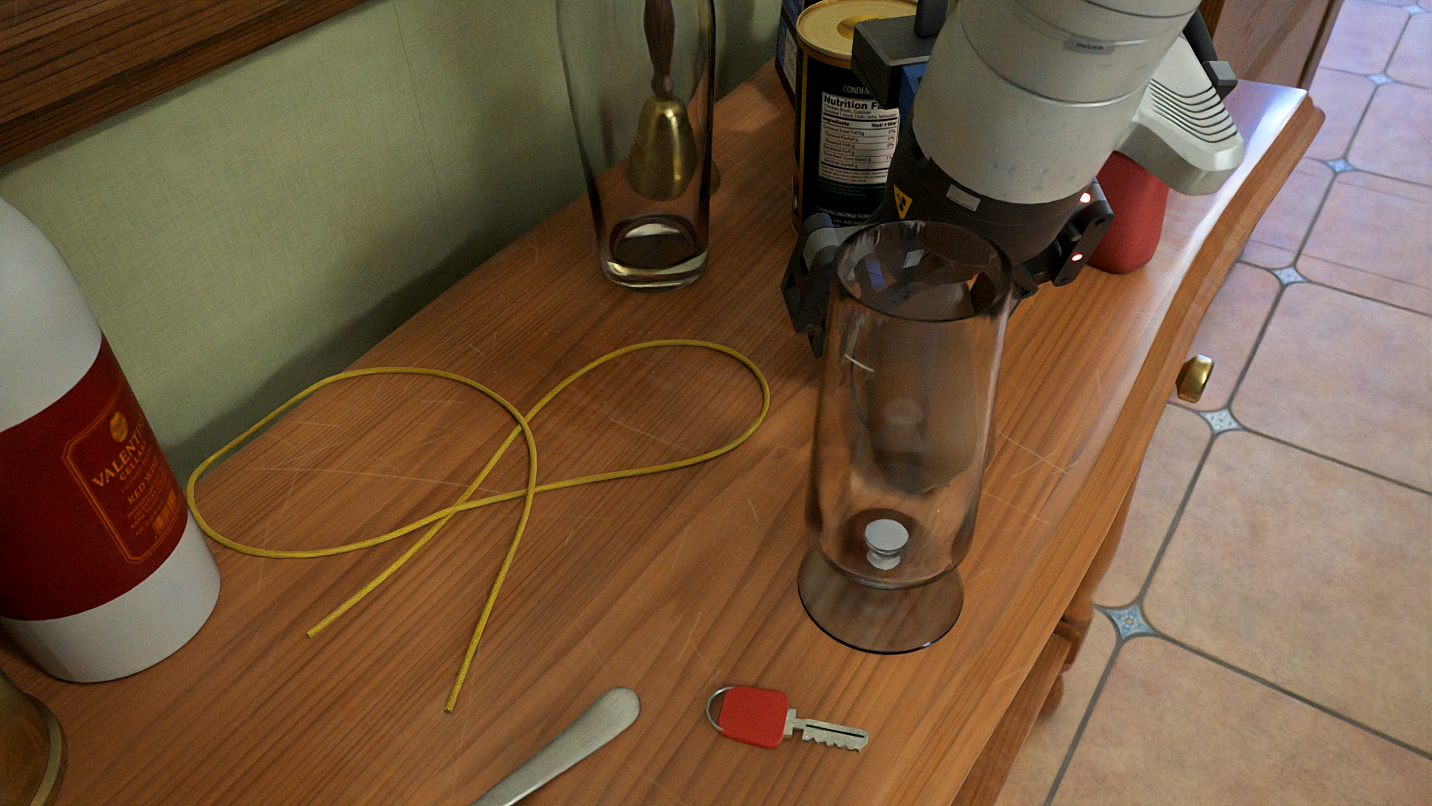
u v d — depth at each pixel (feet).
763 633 1.415
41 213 1.453
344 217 1.892
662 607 1.449
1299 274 6.339
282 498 1.613
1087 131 1.157
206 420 1.804
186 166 1.603
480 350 1.862
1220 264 2.078
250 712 1.345
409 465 1.659
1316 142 7.444
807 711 1.328
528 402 1.760
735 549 1.521
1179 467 5.203
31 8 1.330
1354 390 5.582
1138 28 1.027
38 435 1.120
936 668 1.370
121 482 1.234
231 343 1.789
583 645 1.407
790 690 1.350
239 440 1.737
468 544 1.538
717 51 2.726
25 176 1.418
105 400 1.191
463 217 2.151
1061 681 4.091
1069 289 1.956
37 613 1.260
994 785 3.431
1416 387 5.589
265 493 1.621
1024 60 1.090
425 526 1.566
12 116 1.336
